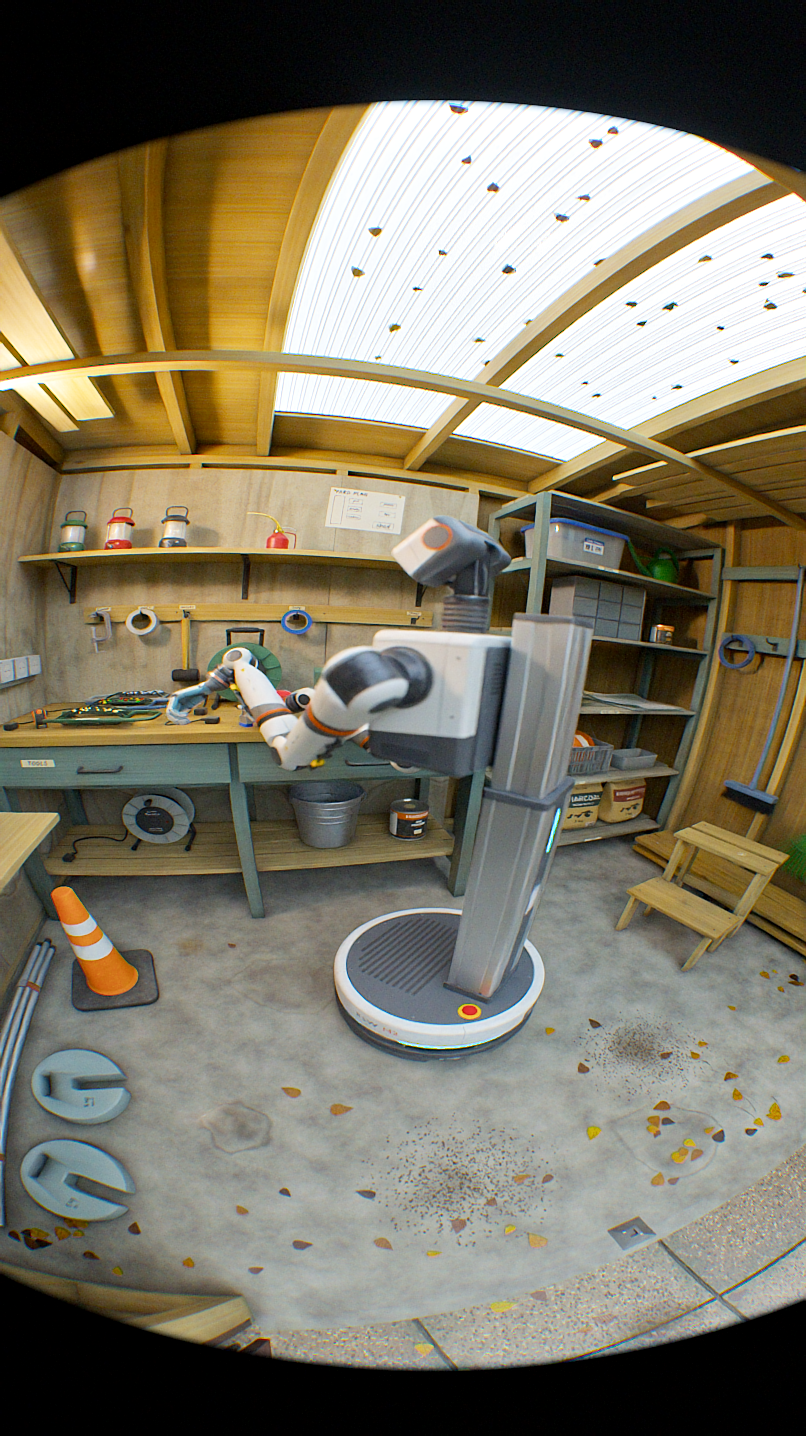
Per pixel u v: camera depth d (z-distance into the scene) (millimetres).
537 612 1501
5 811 989
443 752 664
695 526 1882
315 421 1208
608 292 408
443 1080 777
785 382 566
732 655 1839
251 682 894
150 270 260
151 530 1315
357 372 672
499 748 701
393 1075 787
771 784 1610
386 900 1610
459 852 1596
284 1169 451
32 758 966
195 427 1143
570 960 1277
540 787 680
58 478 1067
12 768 949
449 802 2263
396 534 1628
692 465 1008
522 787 699
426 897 1649
